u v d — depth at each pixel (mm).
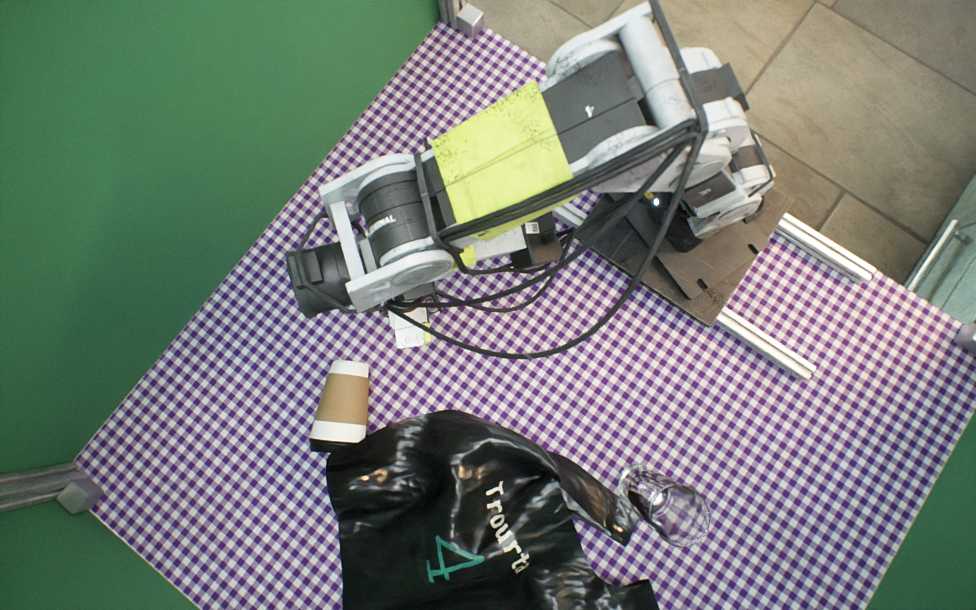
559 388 608
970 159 1396
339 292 380
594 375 610
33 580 472
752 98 1447
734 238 601
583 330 620
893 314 614
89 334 507
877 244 1358
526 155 281
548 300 628
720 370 607
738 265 594
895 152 1406
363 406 571
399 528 567
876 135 1416
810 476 582
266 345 627
